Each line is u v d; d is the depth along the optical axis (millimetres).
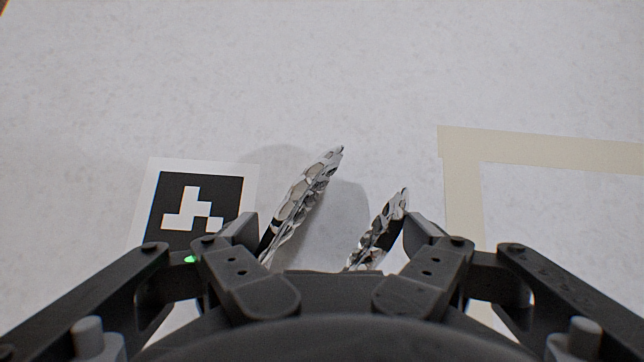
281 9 233
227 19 228
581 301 66
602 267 181
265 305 54
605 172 200
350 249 179
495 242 184
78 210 181
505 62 225
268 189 189
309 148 198
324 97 211
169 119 201
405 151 200
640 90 222
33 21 222
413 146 201
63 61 212
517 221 188
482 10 240
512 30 235
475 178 196
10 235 175
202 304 97
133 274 79
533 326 79
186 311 166
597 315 62
